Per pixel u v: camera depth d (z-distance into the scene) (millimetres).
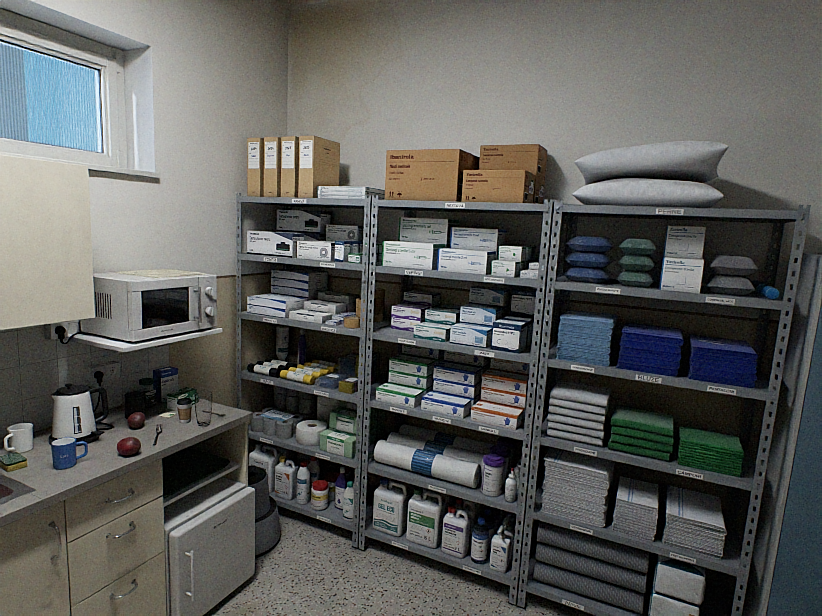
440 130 3007
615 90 2585
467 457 2851
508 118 2830
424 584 2746
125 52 2620
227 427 2454
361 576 2784
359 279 3367
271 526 2961
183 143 2763
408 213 3096
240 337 3221
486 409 2607
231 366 3266
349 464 2975
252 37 3111
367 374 2870
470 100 2909
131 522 2072
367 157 3235
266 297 3190
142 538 2132
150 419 2445
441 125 3000
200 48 2791
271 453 3364
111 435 2247
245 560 2618
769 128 2332
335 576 2774
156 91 2587
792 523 2046
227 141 3030
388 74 3107
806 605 2059
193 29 2738
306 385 3074
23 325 1879
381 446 2926
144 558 2152
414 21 2996
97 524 1945
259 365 3249
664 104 2500
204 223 2948
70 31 2382
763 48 2307
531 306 2730
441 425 3235
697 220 2474
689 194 2112
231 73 2999
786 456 2063
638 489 2459
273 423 3258
